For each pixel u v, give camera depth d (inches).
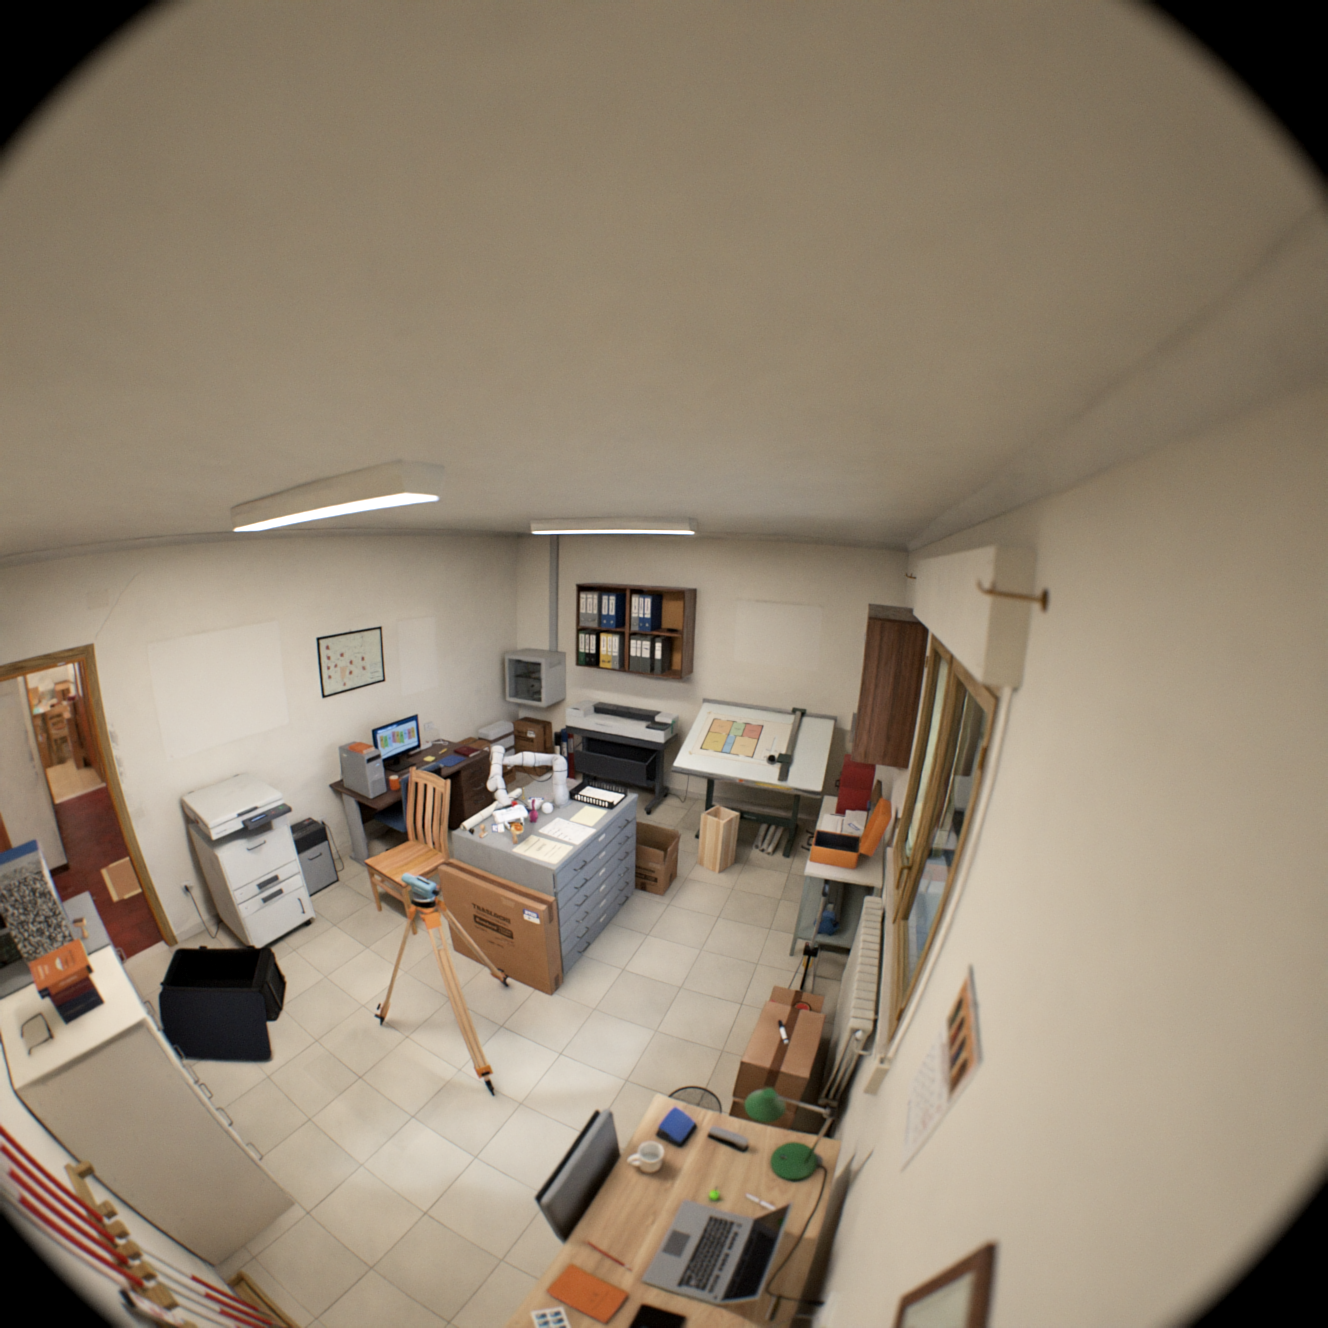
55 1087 16.28
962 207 8.30
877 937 90.77
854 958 95.30
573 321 19.02
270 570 124.47
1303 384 4.58
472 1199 55.91
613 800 141.86
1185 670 14.12
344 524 129.67
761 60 4.95
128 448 23.25
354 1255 37.90
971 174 6.88
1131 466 18.30
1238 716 10.21
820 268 13.42
